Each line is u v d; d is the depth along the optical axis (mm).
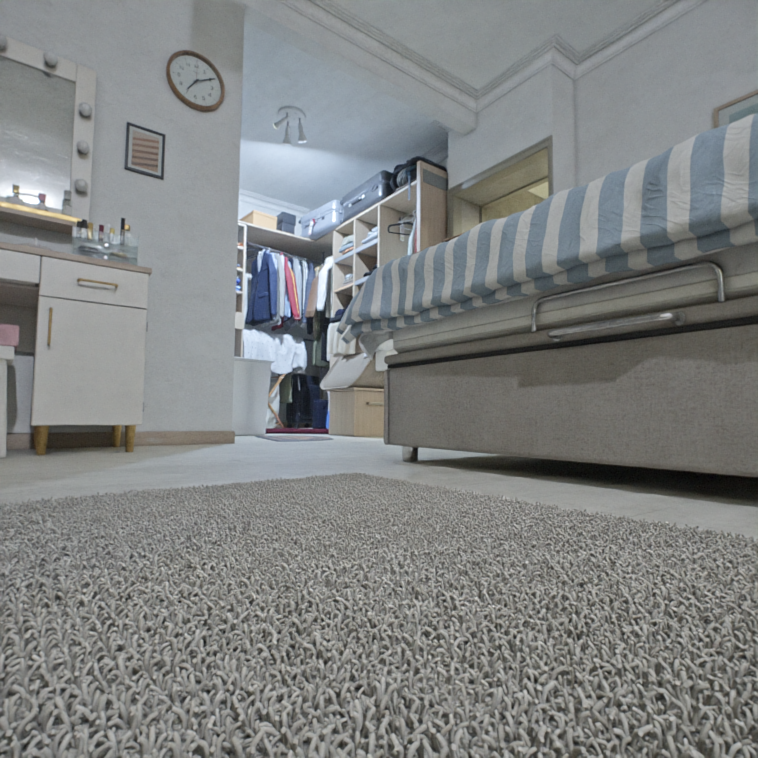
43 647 288
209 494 851
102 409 1843
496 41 3322
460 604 359
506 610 346
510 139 3671
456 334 1419
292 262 5433
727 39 2787
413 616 350
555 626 329
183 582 412
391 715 234
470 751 205
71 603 350
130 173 2366
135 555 471
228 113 2686
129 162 2359
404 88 3501
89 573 412
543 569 451
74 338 1801
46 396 1739
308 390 5753
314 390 5832
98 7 2320
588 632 317
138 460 1592
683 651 293
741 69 2723
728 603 359
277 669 269
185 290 2494
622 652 294
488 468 1434
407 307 1471
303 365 5366
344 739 206
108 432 2243
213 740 209
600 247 959
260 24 2926
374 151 4714
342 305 5237
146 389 2358
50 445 2102
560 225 1045
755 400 818
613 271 991
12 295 1868
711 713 231
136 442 2307
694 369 896
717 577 428
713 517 747
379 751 196
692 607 361
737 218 778
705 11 2887
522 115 3590
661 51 3082
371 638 306
